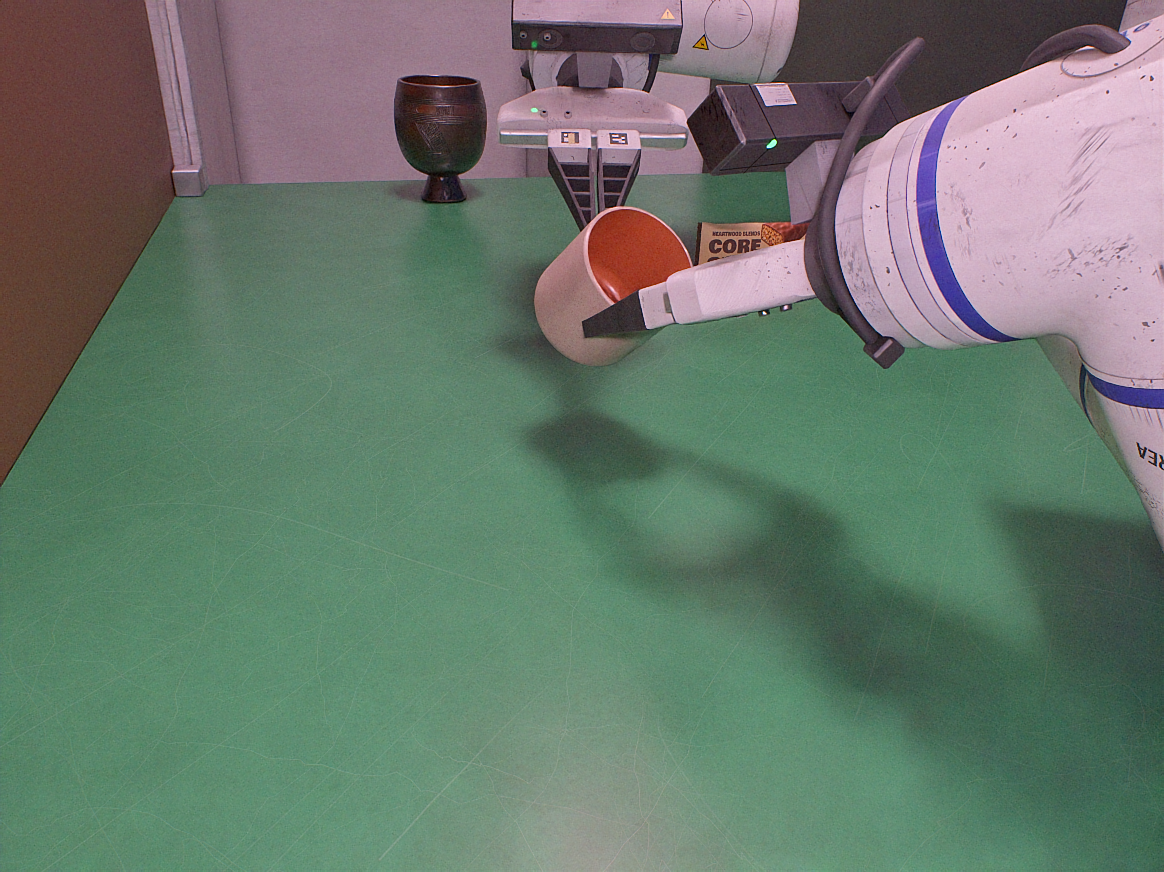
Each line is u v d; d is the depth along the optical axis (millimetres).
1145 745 400
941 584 502
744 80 826
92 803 356
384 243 1076
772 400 712
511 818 355
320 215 1185
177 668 424
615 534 536
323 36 2327
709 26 772
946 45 1673
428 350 783
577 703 412
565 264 553
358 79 2394
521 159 2598
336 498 563
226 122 2231
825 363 783
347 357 763
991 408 711
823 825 357
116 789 362
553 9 642
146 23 1169
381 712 403
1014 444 657
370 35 2353
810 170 415
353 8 2314
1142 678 438
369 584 486
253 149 2409
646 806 362
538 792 367
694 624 464
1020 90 314
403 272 978
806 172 417
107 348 765
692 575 502
